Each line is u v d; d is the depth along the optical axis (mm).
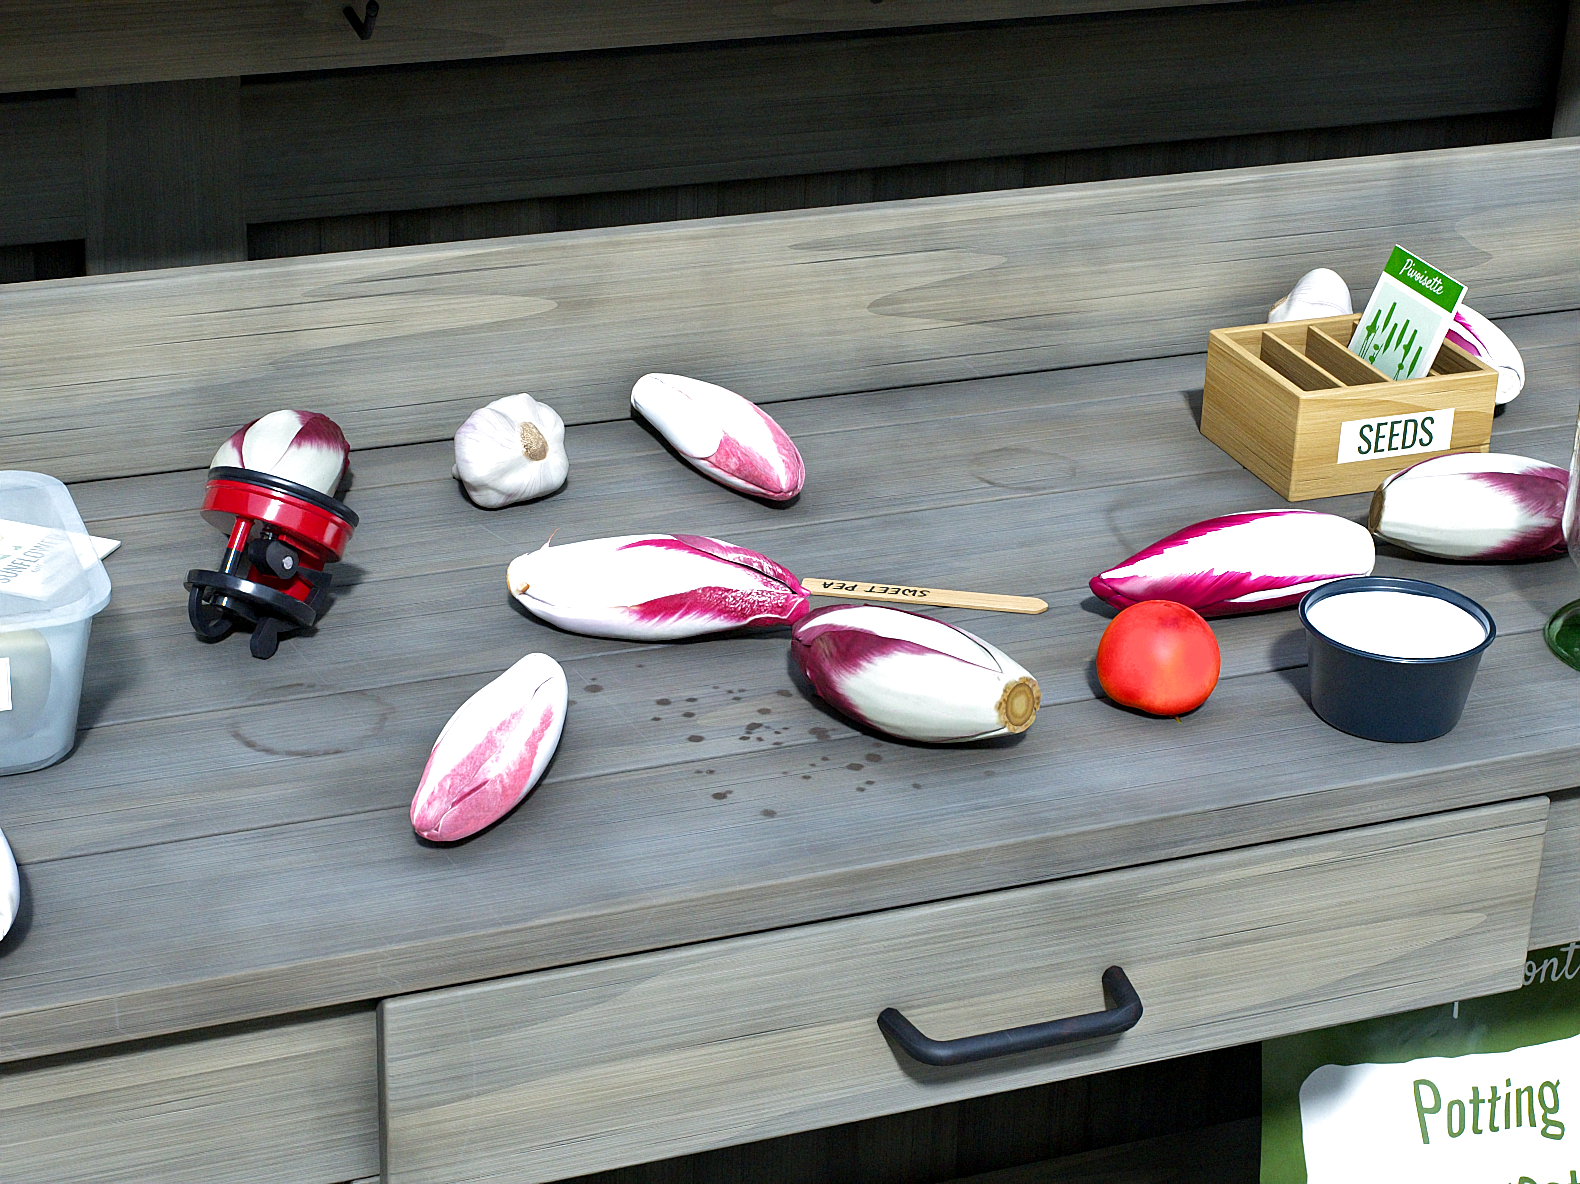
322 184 1802
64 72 1621
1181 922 1460
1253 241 1925
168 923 1320
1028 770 1463
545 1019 1353
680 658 1553
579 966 1351
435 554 1651
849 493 1739
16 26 1603
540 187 1851
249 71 1656
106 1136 1320
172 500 1700
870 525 1702
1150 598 1584
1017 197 1855
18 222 1747
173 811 1403
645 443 1792
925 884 1397
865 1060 1425
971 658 1453
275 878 1355
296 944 1308
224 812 1404
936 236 1844
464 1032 1340
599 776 1445
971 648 1456
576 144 1848
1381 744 1498
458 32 1689
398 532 1674
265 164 1785
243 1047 1326
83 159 1746
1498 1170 1896
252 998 1295
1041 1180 2233
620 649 1560
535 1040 1355
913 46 1901
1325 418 1733
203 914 1327
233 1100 1335
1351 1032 1881
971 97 1929
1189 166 2042
